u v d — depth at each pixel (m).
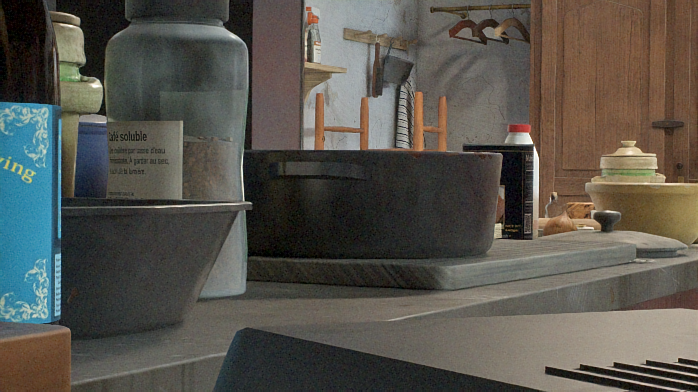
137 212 0.753
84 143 1.273
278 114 2.185
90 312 0.769
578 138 6.117
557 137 6.162
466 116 6.891
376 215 1.197
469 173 1.230
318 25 6.102
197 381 0.714
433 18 6.952
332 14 6.211
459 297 1.075
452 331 0.452
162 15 1.044
